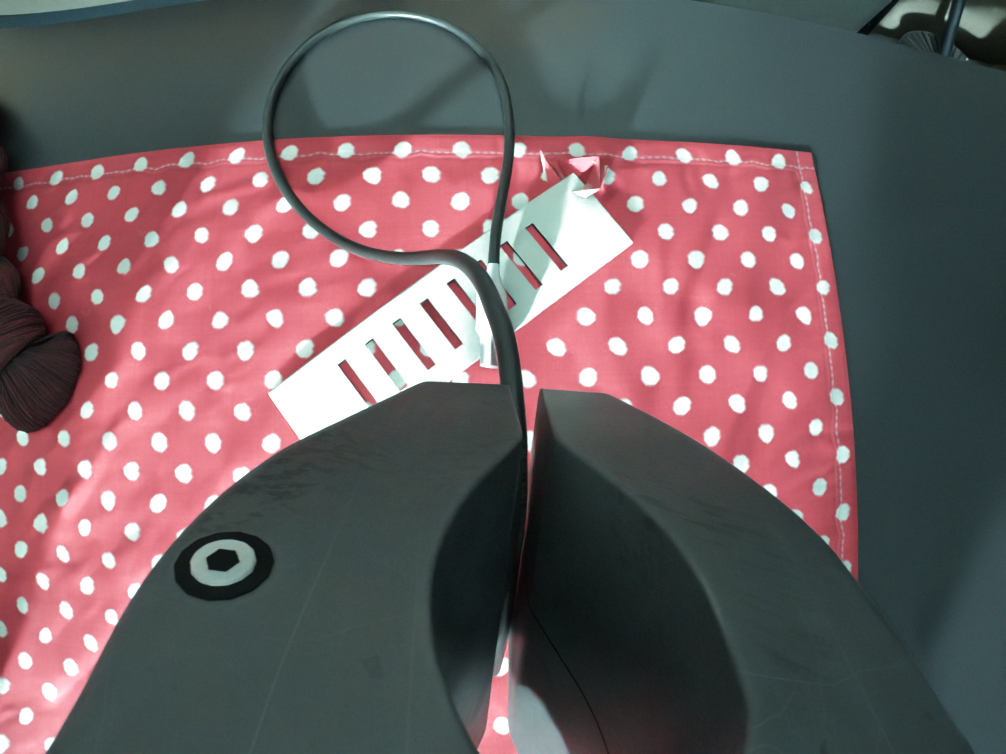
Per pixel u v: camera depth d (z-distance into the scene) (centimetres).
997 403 22.2
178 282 20.2
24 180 20.2
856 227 22.8
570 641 7.6
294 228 20.8
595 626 6.9
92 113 21.0
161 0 32.8
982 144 24.4
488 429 7.5
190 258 20.3
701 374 21.1
